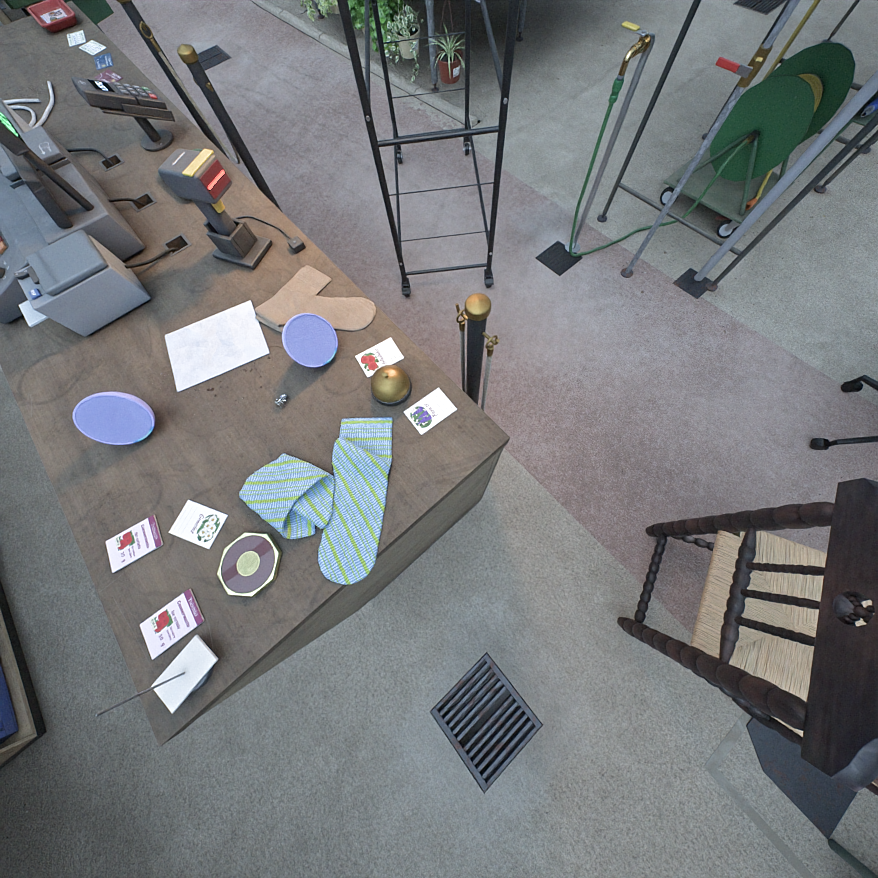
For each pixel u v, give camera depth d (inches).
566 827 41.20
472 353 30.30
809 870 39.11
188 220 31.46
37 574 55.54
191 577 20.20
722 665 27.98
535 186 81.22
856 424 56.50
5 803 45.41
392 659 48.33
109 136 36.68
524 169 83.55
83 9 59.90
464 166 85.28
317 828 42.46
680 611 48.43
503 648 48.03
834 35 93.59
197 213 31.73
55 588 54.59
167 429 23.85
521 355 64.99
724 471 55.02
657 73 93.48
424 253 75.79
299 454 22.61
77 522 21.82
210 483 22.24
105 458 23.32
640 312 66.84
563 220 76.79
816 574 24.79
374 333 25.78
